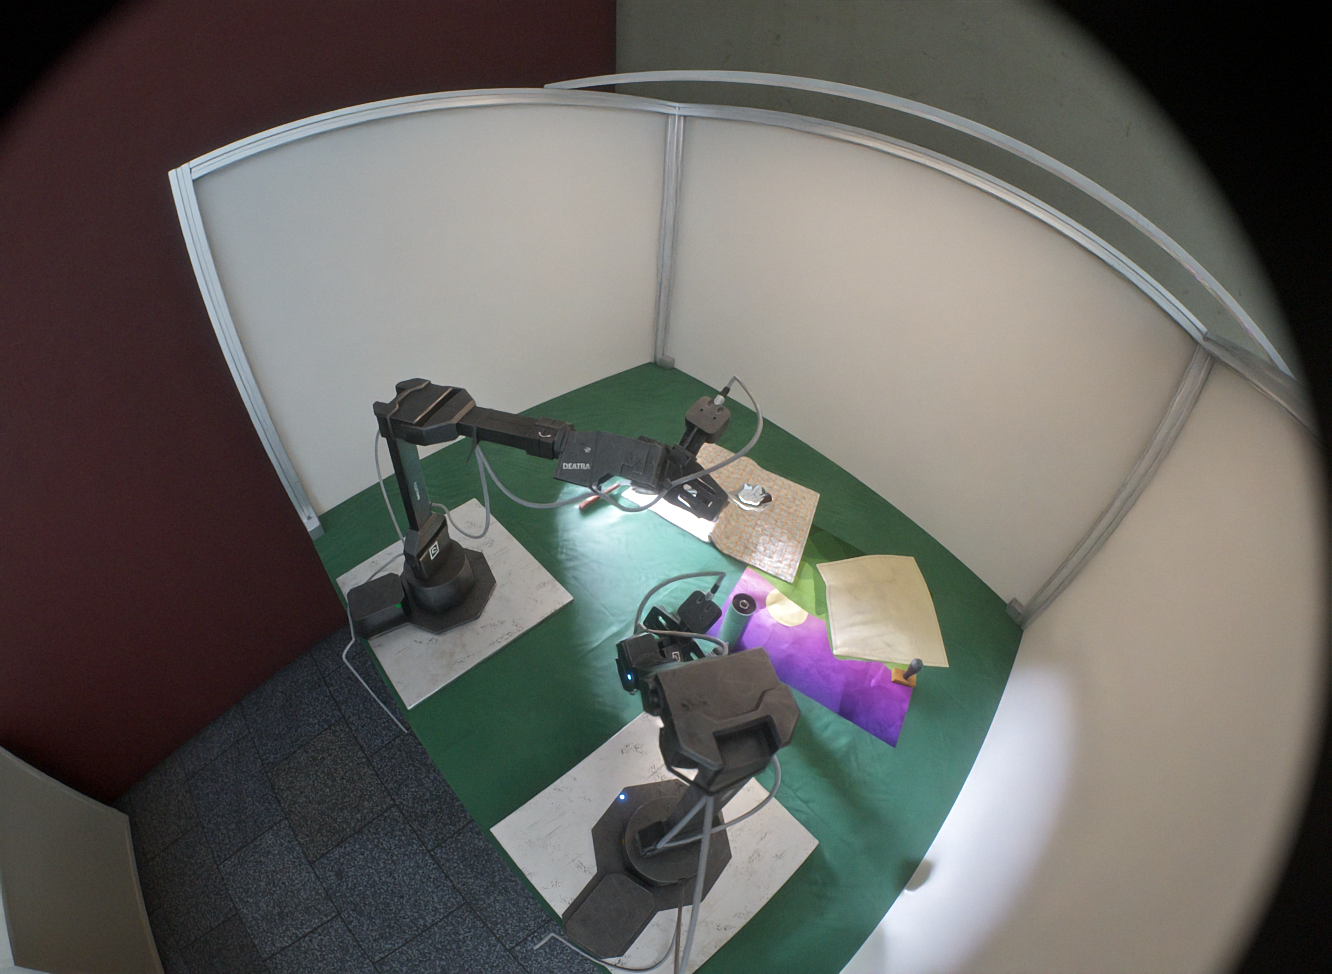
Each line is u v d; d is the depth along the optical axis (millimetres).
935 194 543
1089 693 414
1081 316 435
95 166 264
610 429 1275
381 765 1477
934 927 404
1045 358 563
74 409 607
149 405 789
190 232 435
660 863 566
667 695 331
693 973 537
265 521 1288
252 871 1191
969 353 719
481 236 870
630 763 733
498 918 1195
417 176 672
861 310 885
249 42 293
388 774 1460
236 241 533
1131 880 143
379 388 987
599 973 1095
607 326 1308
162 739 1341
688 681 338
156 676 1211
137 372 711
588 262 1099
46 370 481
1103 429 510
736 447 1238
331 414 943
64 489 679
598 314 1254
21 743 746
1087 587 594
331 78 520
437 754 749
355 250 717
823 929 558
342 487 1091
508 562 977
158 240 542
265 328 701
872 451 1094
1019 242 461
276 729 1527
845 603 927
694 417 558
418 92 689
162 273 609
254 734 1506
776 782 454
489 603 917
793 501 1107
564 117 723
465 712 796
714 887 609
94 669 976
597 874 620
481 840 1344
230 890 1130
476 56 671
